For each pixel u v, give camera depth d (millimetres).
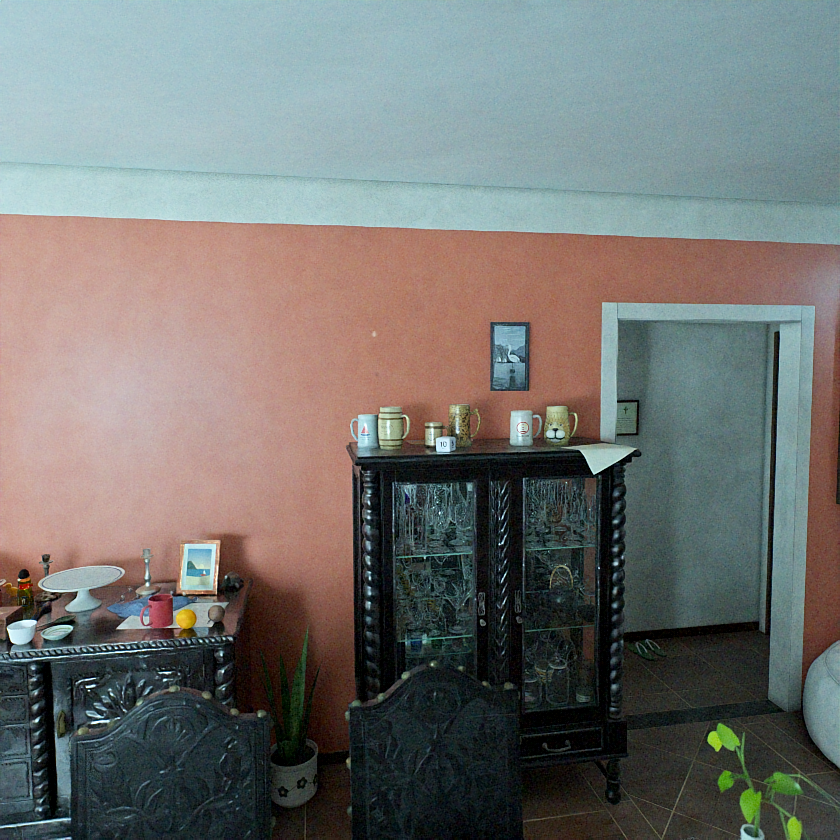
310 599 2888
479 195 2905
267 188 2735
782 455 3384
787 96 1990
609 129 2249
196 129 2226
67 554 2687
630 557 4264
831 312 3281
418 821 1515
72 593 2564
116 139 2315
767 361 4350
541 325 3001
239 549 2815
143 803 1401
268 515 2829
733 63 1777
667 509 4290
